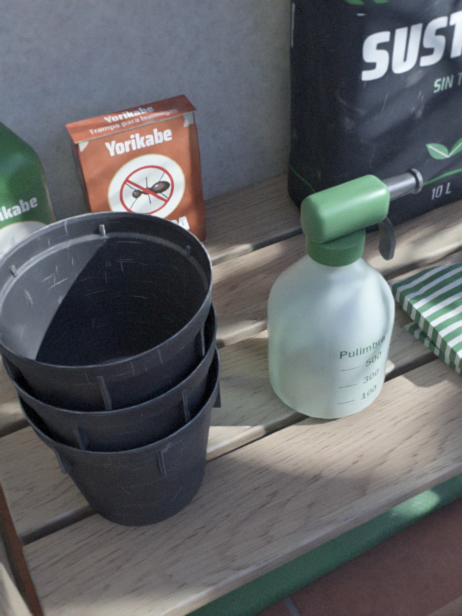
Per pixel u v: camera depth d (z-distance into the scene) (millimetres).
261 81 757
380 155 664
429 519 805
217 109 754
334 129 643
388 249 528
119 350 525
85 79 668
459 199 761
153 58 685
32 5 606
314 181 706
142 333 515
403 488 533
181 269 460
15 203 572
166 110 634
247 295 682
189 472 493
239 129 783
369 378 547
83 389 391
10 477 556
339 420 578
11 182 561
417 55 608
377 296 518
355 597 749
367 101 620
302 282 514
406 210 727
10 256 438
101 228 465
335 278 502
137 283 489
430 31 596
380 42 585
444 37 607
